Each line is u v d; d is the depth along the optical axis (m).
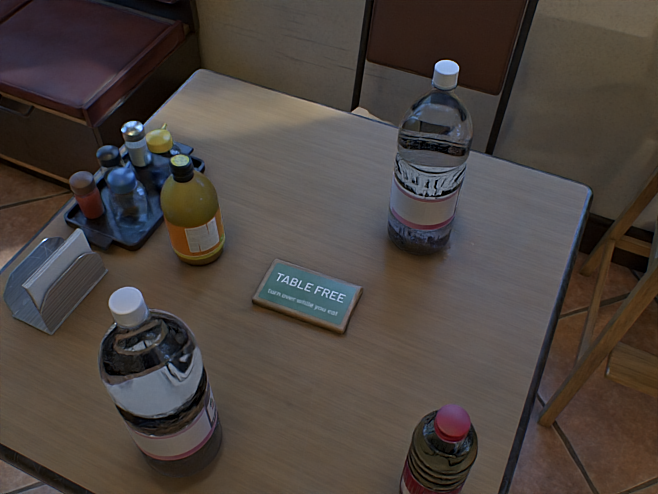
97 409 0.803
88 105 1.596
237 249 0.962
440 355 0.852
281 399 0.812
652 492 1.454
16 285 0.867
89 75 1.676
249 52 1.911
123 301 0.543
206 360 0.846
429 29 1.371
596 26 1.419
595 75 1.500
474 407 0.807
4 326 0.878
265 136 1.118
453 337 0.869
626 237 1.664
